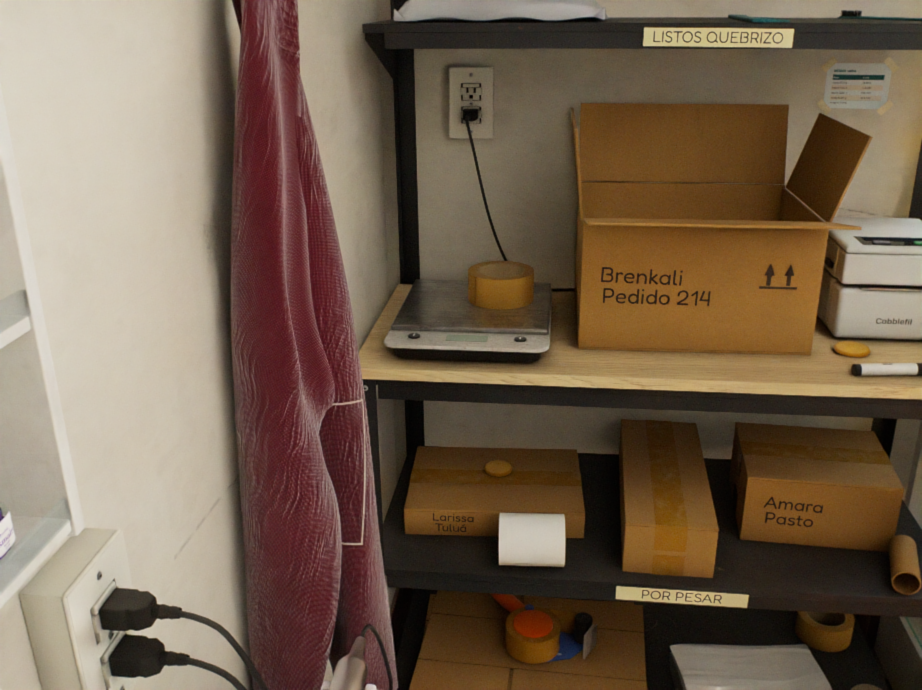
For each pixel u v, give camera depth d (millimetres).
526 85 1546
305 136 843
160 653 596
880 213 1559
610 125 1483
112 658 589
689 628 1777
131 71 669
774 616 1808
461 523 1485
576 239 1530
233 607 924
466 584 1402
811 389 1211
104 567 587
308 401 895
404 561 1427
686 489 1453
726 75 1504
